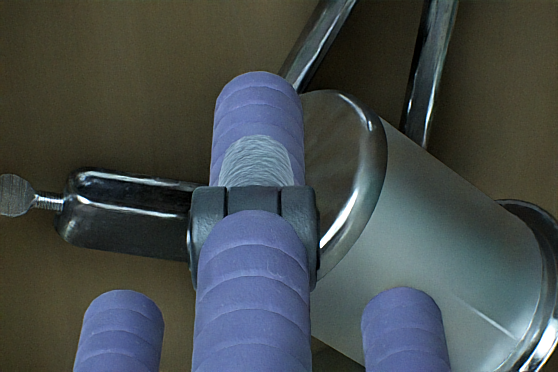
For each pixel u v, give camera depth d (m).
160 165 0.401
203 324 0.187
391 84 0.392
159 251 0.398
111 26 0.370
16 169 0.396
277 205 0.203
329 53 0.383
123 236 0.393
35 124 0.387
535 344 0.376
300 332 0.185
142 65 0.378
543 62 0.393
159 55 0.377
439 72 0.377
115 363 0.254
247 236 0.195
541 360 0.373
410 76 0.380
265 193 0.205
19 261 0.417
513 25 0.384
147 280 0.428
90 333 0.264
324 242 0.339
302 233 0.202
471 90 0.397
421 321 0.264
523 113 0.404
